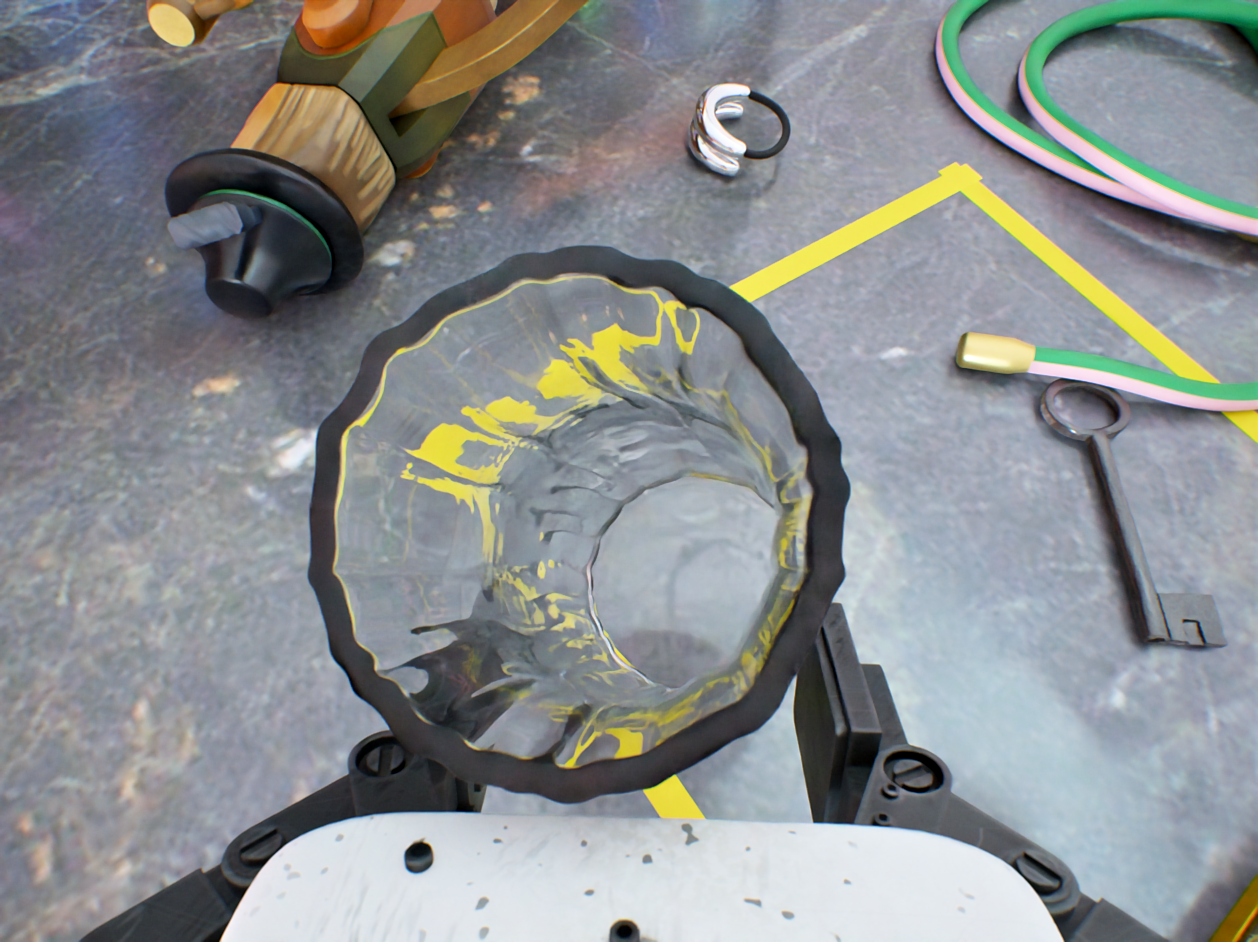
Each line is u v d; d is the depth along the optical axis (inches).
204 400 16.60
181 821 13.09
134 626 14.50
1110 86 21.00
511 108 20.46
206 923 5.01
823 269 18.24
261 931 4.06
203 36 17.81
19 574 14.92
